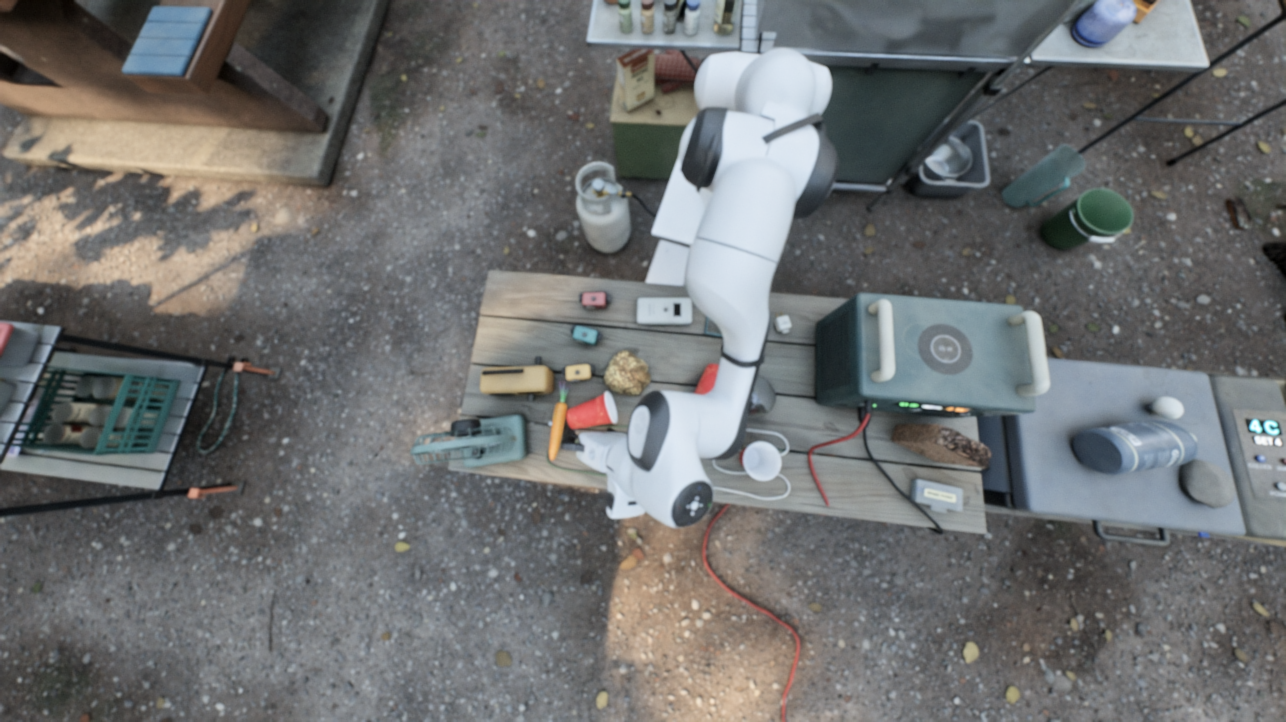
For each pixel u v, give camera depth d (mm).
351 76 2202
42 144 2168
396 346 1888
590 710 1495
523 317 1040
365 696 1541
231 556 1688
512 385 906
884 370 701
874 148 1599
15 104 2132
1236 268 1795
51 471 1524
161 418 1536
